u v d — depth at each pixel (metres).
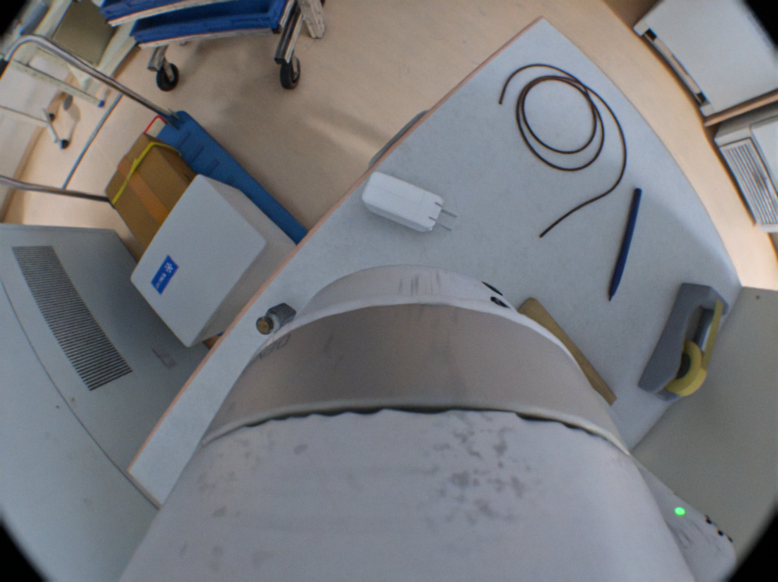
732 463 0.191
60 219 1.154
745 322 0.284
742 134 0.809
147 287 0.744
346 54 1.073
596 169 0.317
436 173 0.323
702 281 0.322
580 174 0.318
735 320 0.305
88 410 0.511
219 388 0.347
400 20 1.055
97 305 0.755
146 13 0.622
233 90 1.093
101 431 0.505
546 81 0.310
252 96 1.094
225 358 0.344
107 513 0.375
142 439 0.589
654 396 0.335
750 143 0.787
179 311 0.746
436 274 0.090
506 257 0.328
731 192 1.054
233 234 0.727
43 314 0.548
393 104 1.086
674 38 0.817
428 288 0.081
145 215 0.811
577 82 0.306
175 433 0.356
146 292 0.745
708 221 0.315
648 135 0.310
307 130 1.101
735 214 1.062
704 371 0.260
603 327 0.330
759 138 0.719
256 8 0.784
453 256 0.329
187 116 0.943
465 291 0.083
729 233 1.072
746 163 0.880
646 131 0.310
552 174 0.319
